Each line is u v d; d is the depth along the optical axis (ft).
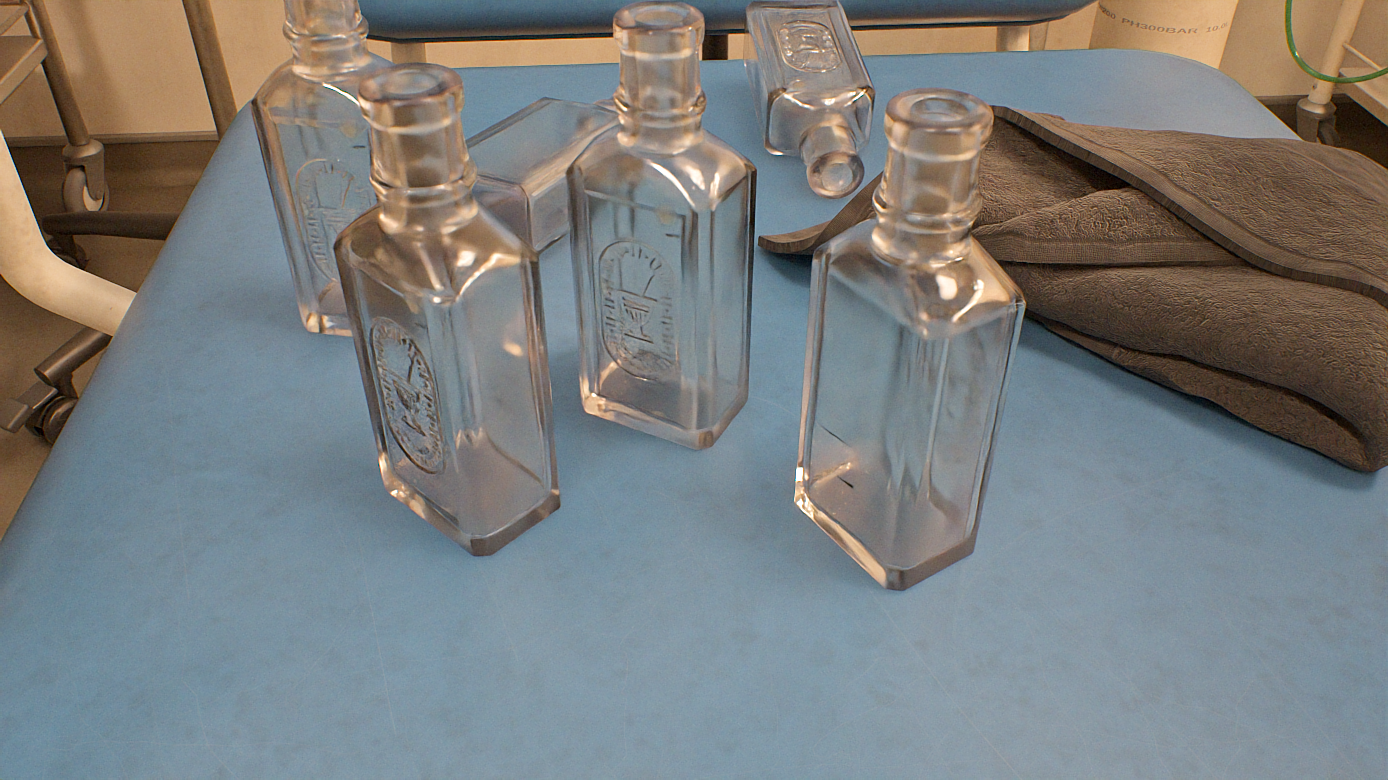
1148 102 1.890
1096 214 1.298
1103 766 0.908
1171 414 1.256
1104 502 1.146
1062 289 1.303
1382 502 1.142
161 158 5.224
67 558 1.079
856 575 1.064
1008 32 2.525
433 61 5.065
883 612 1.029
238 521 1.112
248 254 1.509
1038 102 1.888
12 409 3.625
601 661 0.983
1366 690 0.965
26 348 4.246
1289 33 5.311
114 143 5.164
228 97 3.919
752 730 0.932
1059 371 1.318
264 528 1.103
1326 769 0.907
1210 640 1.008
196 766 0.900
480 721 0.936
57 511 1.132
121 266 4.698
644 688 0.962
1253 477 1.174
